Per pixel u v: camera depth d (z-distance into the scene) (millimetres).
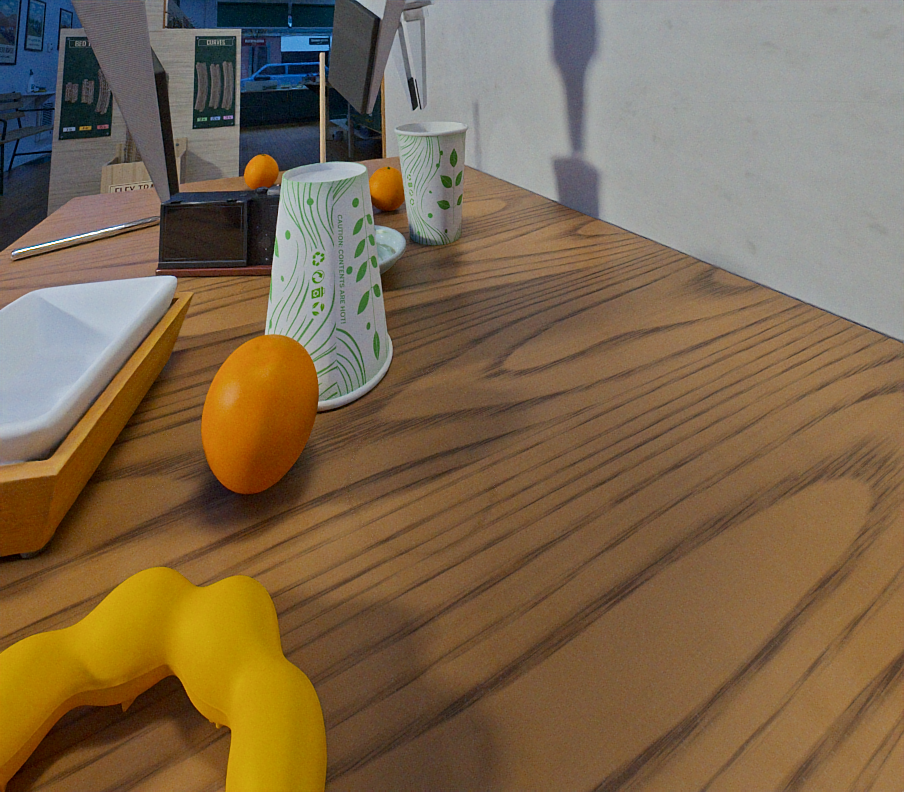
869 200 276
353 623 132
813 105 304
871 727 108
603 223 448
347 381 222
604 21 479
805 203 307
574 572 143
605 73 477
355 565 148
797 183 312
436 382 232
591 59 496
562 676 119
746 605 133
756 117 337
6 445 151
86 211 555
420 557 149
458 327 280
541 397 219
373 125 3367
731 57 355
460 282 338
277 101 7547
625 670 120
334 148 5003
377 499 170
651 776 102
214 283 351
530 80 599
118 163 2001
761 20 335
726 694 115
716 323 274
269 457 162
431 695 117
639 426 199
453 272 354
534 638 127
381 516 164
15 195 3459
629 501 166
